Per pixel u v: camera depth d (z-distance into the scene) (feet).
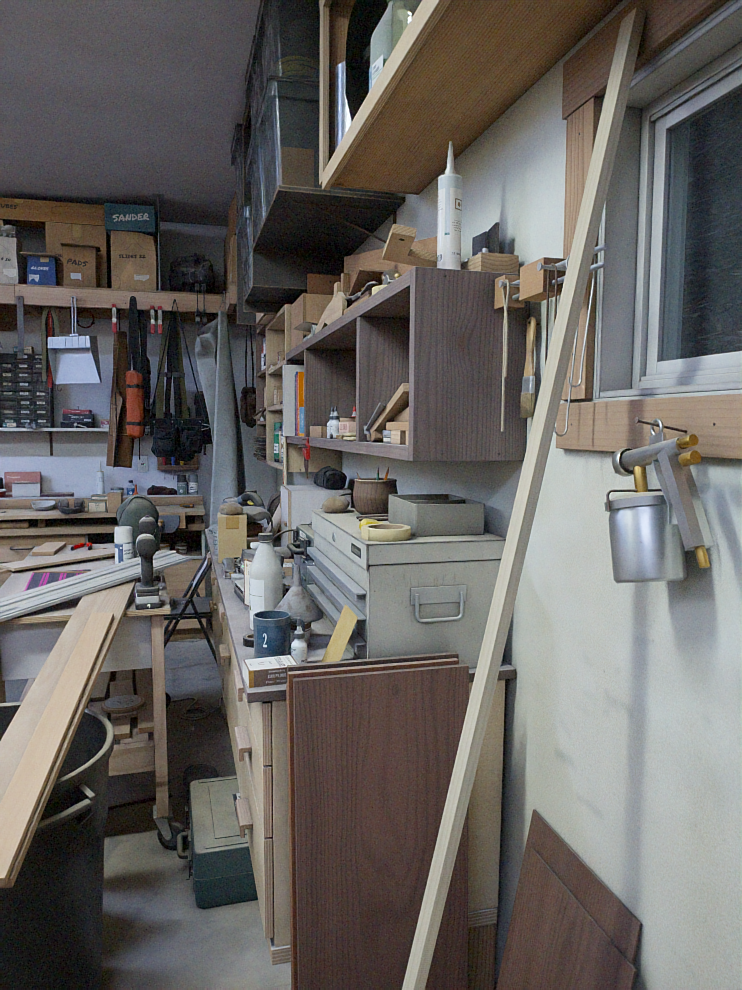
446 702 4.717
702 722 3.265
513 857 5.192
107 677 9.299
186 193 14.200
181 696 12.246
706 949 3.248
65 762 6.035
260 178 9.356
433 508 5.089
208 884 6.780
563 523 4.437
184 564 15.024
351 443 6.323
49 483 16.098
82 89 9.753
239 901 6.895
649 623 3.632
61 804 4.792
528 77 4.565
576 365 4.145
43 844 4.710
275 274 9.532
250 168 10.556
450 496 5.885
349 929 4.610
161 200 14.645
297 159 7.192
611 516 3.298
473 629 5.045
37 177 13.259
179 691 12.477
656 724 3.588
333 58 6.537
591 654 4.156
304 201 7.350
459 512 5.138
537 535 4.764
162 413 15.047
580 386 4.109
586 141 3.985
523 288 4.297
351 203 7.406
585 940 4.068
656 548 3.135
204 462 16.963
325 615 6.281
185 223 16.311
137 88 9.733
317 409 8.653
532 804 4.895
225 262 15.754
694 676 3.313
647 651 3.651
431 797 4.720
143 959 6.137
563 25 3.958
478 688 3.541
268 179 9.384
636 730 3.749
